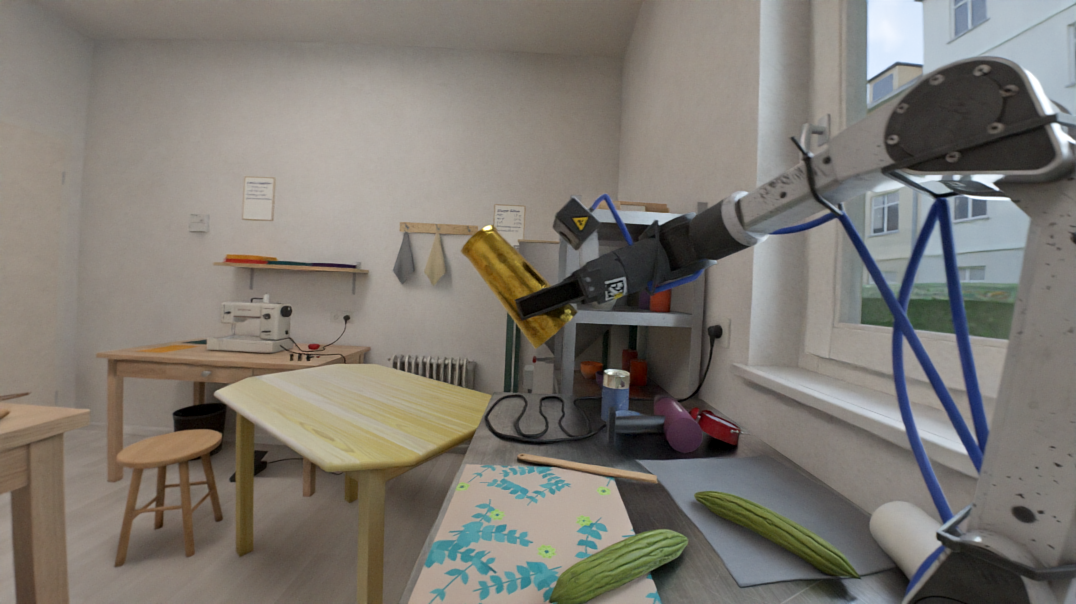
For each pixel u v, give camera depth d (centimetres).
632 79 213.3
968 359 22.6
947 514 21.2
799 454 65.2
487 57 240.5
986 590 15.1
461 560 37.6
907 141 18.9
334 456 86.9
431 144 239.8
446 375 235.9
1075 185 14.4
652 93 170.9
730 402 90.3
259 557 138.3
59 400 224.8
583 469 57.7
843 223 27.5
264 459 215.7
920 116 18.4
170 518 156.0
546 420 79.4
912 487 44.4
